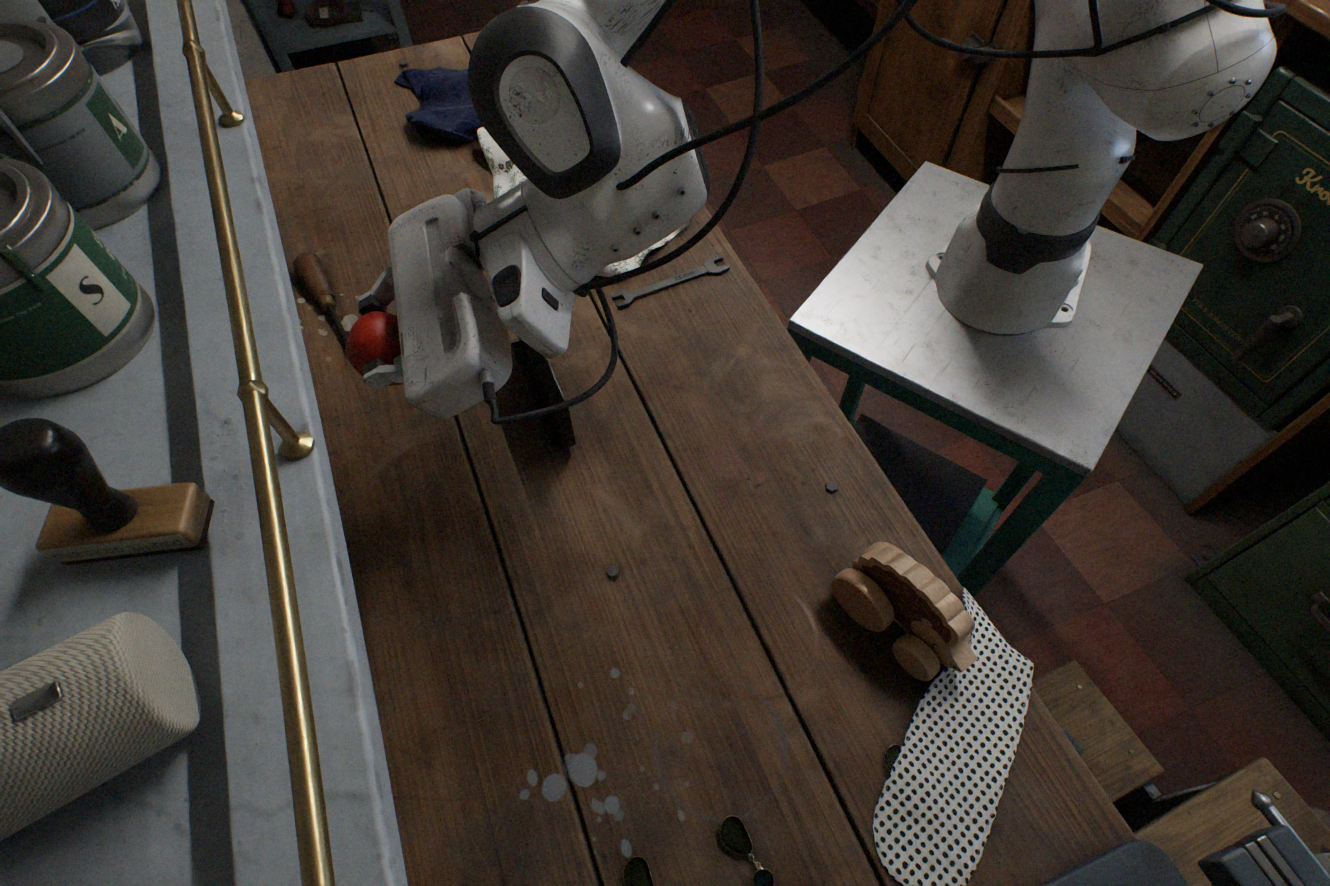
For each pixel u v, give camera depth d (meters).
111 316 0.341
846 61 0.437
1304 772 1.426
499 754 0.626
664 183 0.522
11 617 0.289
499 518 0.745
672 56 2.747
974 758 0.616
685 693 0.649
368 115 1.108
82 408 0.341
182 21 0.430
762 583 0.702
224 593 0.292
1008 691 0.644
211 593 0.292
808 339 0.948
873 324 0.934
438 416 0.577
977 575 1.084
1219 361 1.528
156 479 0.320
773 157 2.431
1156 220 1.542
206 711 0.268
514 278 0.536
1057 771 0.614
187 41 0.415
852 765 0.617
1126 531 1.691
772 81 2.654
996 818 0.596
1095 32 0.623
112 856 0.245
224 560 0.300
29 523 0.310
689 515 0.743
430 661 0.669
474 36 1.217
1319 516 1.316
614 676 0.658
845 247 2.202
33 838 0.249
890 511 0.742
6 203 0.312
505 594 0.701
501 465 0.779
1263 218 1.351
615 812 0.601
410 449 0.791
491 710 0.645
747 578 0.705
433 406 0.565
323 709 0.268
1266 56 0.593
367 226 0.980
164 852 0.245
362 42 2.812
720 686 0.652
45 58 0.360
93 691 0.229
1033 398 0.868
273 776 0.256
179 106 0.462
